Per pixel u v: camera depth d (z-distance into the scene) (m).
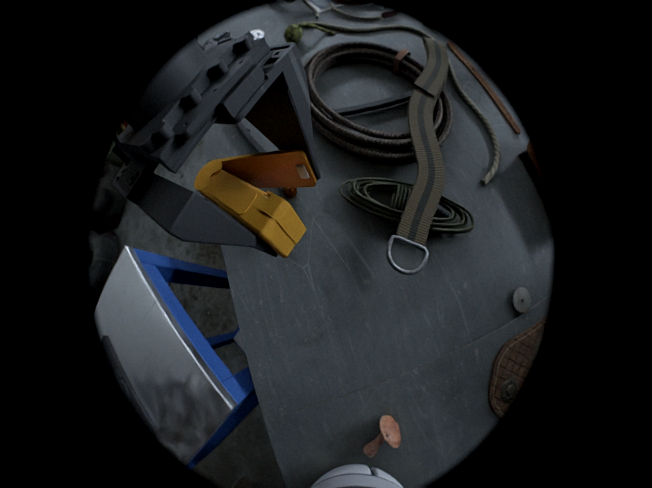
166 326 0.300
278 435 0.278
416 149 0.281
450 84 0.333
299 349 0.295
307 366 0.290
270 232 0.131
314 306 0.303
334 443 0.265
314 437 0.270
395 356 0.274
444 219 0.273
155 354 0.295
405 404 0.261
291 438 0.275
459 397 0.251
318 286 0.307
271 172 0.175
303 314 0.303
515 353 0.243
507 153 0.296
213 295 1.359
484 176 0.296
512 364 0.241
